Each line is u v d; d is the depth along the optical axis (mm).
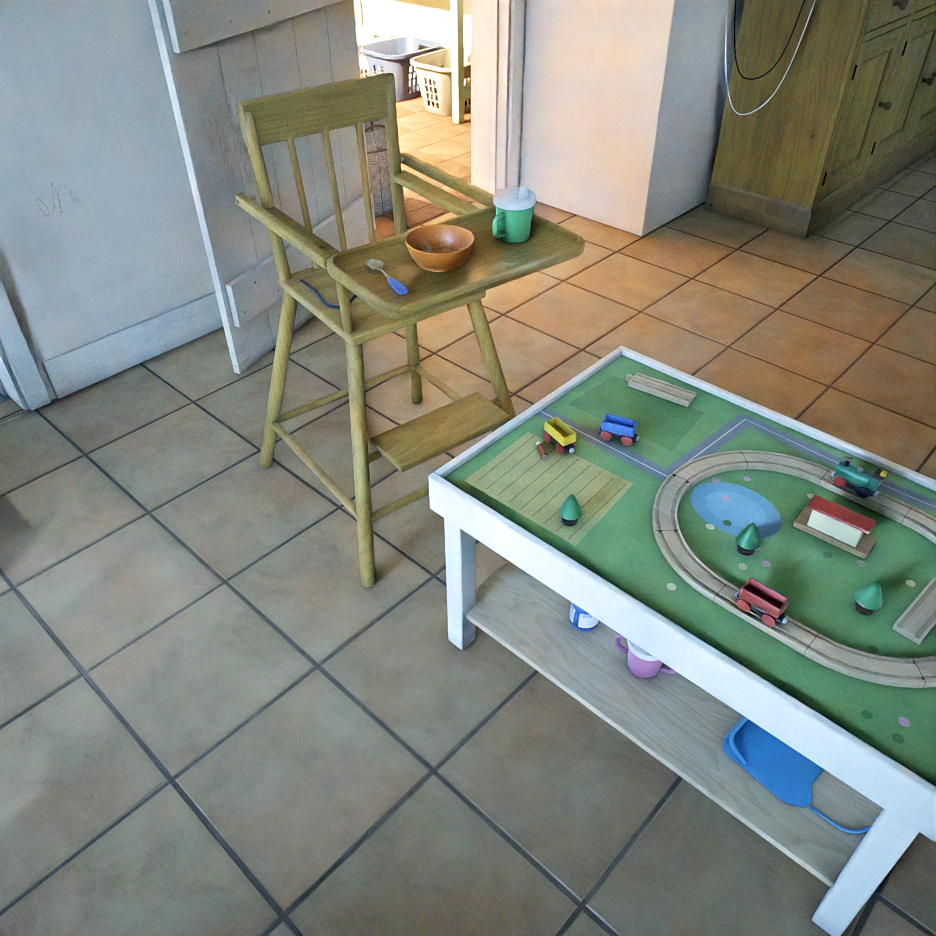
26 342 2275
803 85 2999
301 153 2478
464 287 1335
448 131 4364
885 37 2982
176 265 2535
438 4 4745
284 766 1495
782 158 3182
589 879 1335
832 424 2299
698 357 2580
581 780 1470
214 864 1358
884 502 1352
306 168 2521
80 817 1423
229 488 2103
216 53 2056
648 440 1507
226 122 2155
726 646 1140
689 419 1557
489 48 3251
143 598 1814
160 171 2362
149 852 1374
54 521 2011
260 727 1559
